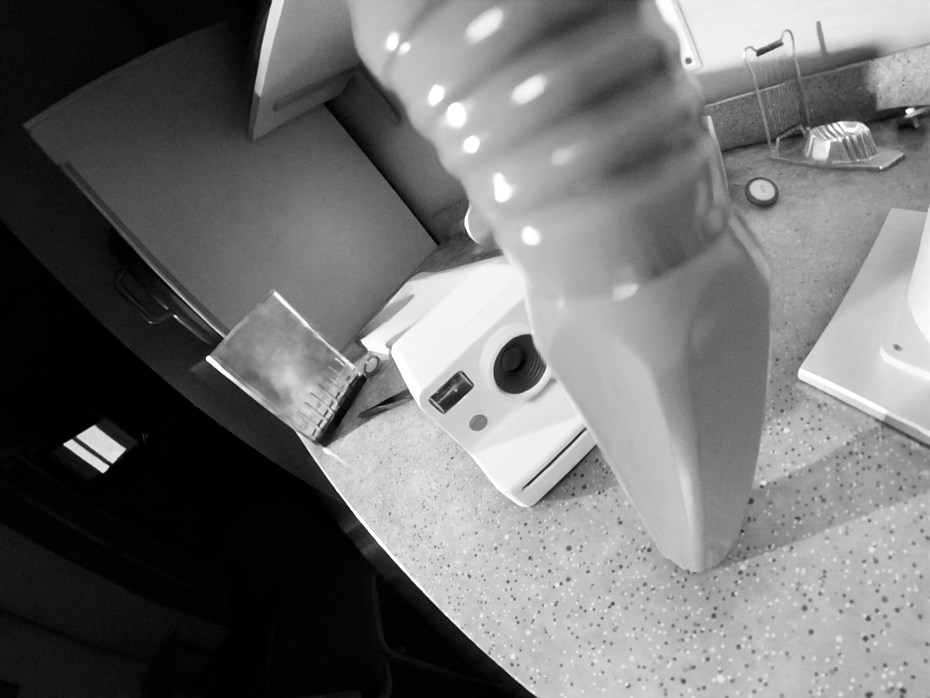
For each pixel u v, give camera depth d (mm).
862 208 144
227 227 526
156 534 1565
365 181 709
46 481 1032
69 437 2659
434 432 288
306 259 641
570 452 169
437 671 600
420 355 191
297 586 1512
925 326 76
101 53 531
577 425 165
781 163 236
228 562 2008
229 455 4633
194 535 3075
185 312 555
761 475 113
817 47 171
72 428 2833
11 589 616
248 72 487
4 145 409
